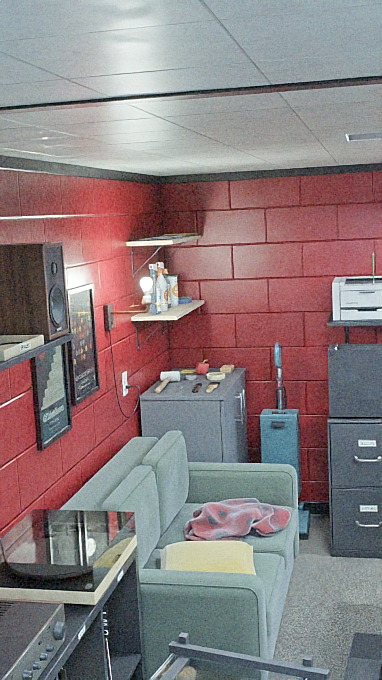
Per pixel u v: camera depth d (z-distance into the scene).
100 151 2.834
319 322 4.808
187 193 4.849
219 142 2.711
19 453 2.894
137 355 4.353
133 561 2.716
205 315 4.942
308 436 4.928
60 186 3.317
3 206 2.801
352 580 4.077
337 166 4.641
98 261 3.760
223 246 4.854
